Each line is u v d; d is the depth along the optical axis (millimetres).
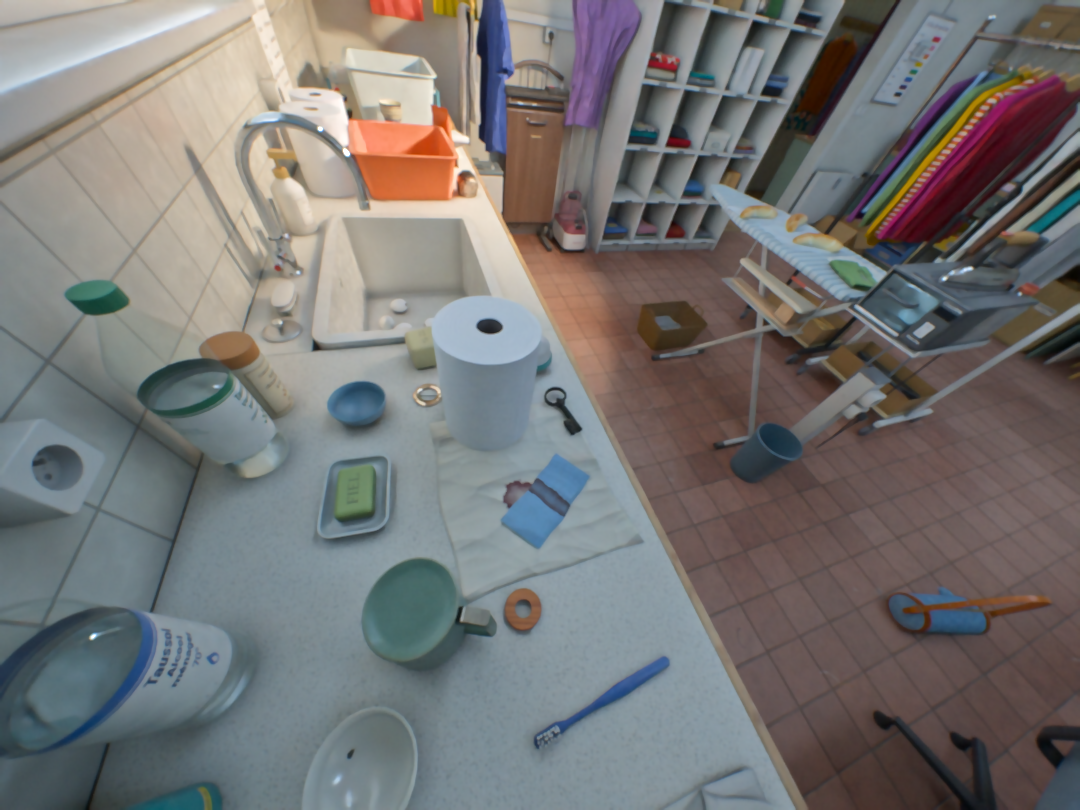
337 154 667
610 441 626
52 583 299
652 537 520
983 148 1450
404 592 326
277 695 357
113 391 385
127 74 454
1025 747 1164
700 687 410
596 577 473
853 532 1602
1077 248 1414
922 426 2151
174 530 435
